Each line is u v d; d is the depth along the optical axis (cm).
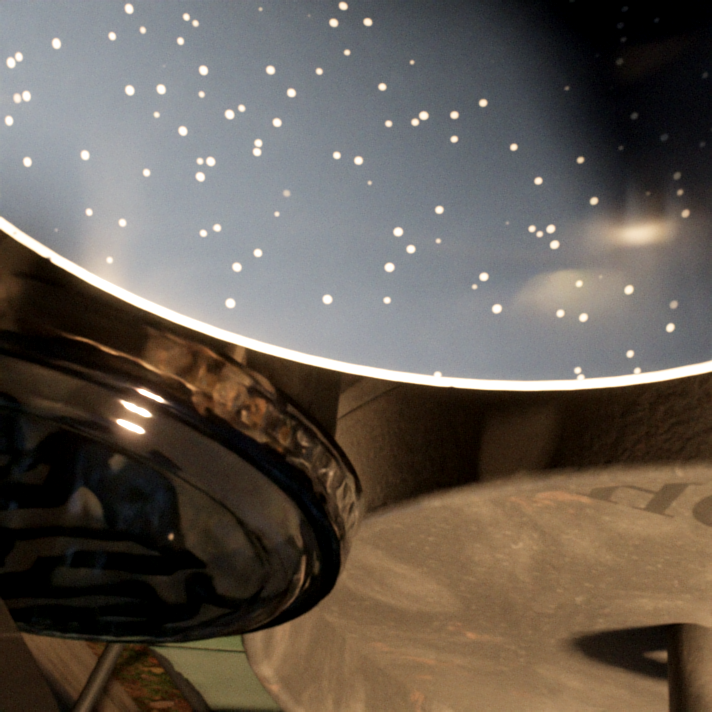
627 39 19.5
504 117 19.7
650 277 18.2
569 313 18.5
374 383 28.9
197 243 18.8
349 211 19.4
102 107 18.4
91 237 18.1
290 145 19.5
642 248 18.4
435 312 18.9
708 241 17.9
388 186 19.5
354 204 19.4
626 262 18.4
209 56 19.3
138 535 23.0
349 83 19.9
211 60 19.3
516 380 18.4
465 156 19.6
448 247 19.2
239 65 19.5
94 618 26.2
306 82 19.7
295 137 19.5
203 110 19.2
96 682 186.9
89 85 18.3
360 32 20.1
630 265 18.4
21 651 15.8
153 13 19.0
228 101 19.3
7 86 17.5
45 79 17.9
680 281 17.9
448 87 19.9
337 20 20.1
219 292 18.7
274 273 19.0
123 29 18.7
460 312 18.9
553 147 19.4
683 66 18.9
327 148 19.6
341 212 19.3
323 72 19.8
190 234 18.7
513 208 19.2
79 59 18.3
